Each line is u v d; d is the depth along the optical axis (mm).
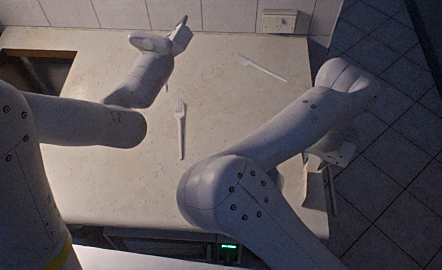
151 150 1072
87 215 958
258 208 387
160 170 1033
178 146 1079
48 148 1081
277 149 490
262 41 1338
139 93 647
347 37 2682
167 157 1057
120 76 1247
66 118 459
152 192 993
